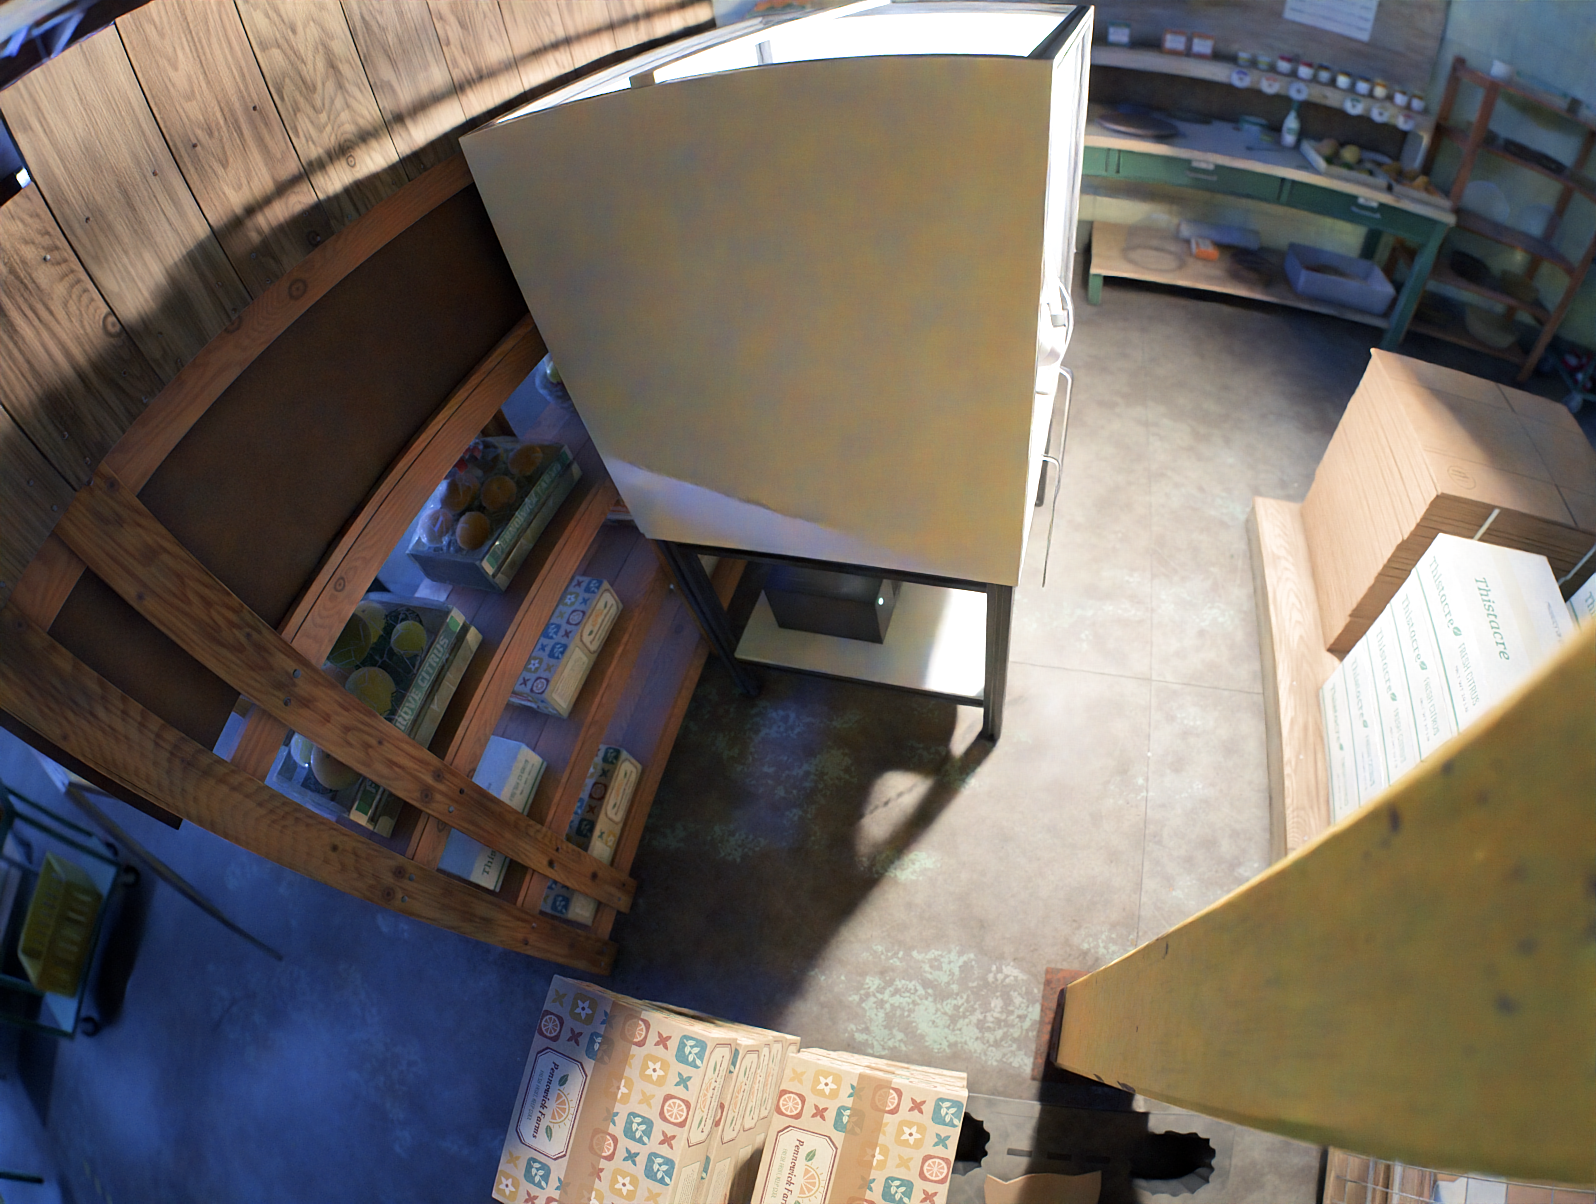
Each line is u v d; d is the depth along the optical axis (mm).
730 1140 829
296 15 297
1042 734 1774
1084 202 3051
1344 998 282
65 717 287
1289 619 1804
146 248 273
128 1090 933
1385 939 260
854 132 561
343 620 693
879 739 1775
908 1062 1338
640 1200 639
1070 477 2294
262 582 565
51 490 245
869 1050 1353
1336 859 328
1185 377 2637
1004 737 1772
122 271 257
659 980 1428
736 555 1279
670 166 608
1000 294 707
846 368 838
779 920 1518
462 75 577
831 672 1618
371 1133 1114
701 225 675
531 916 1131
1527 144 2022
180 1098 996
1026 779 1707
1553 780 172
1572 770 164
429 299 737
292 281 490
